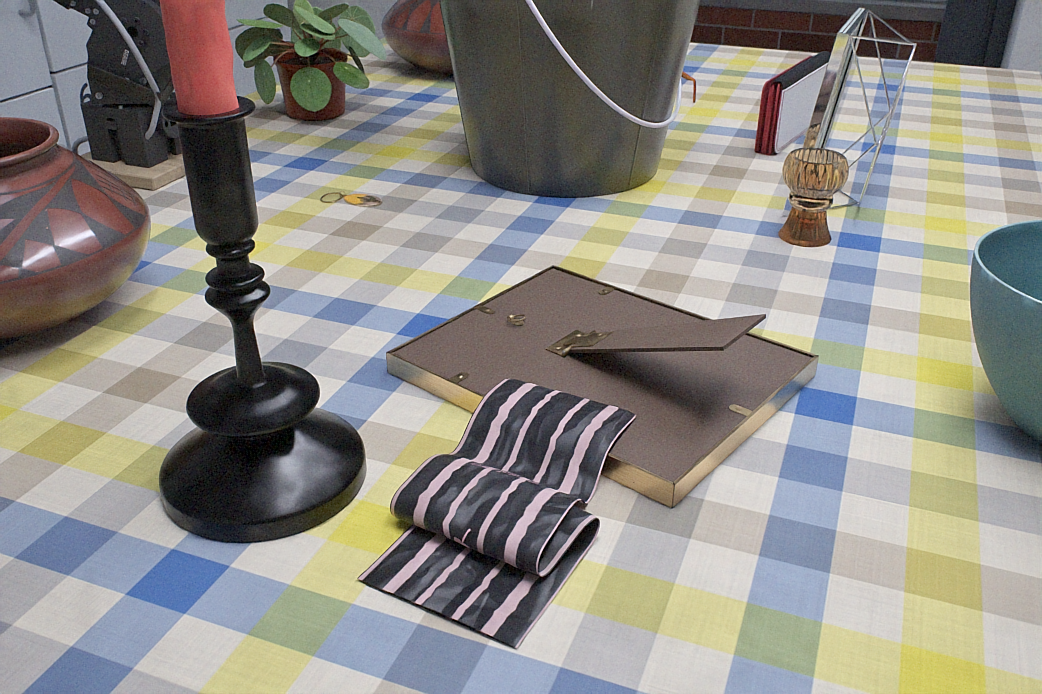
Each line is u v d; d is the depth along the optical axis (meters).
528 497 0.574
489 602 0.528
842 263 0.924
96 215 0.763
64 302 0.742
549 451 0.635
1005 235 0.696
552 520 0.557
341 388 0.725
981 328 0.643
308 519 0.580
